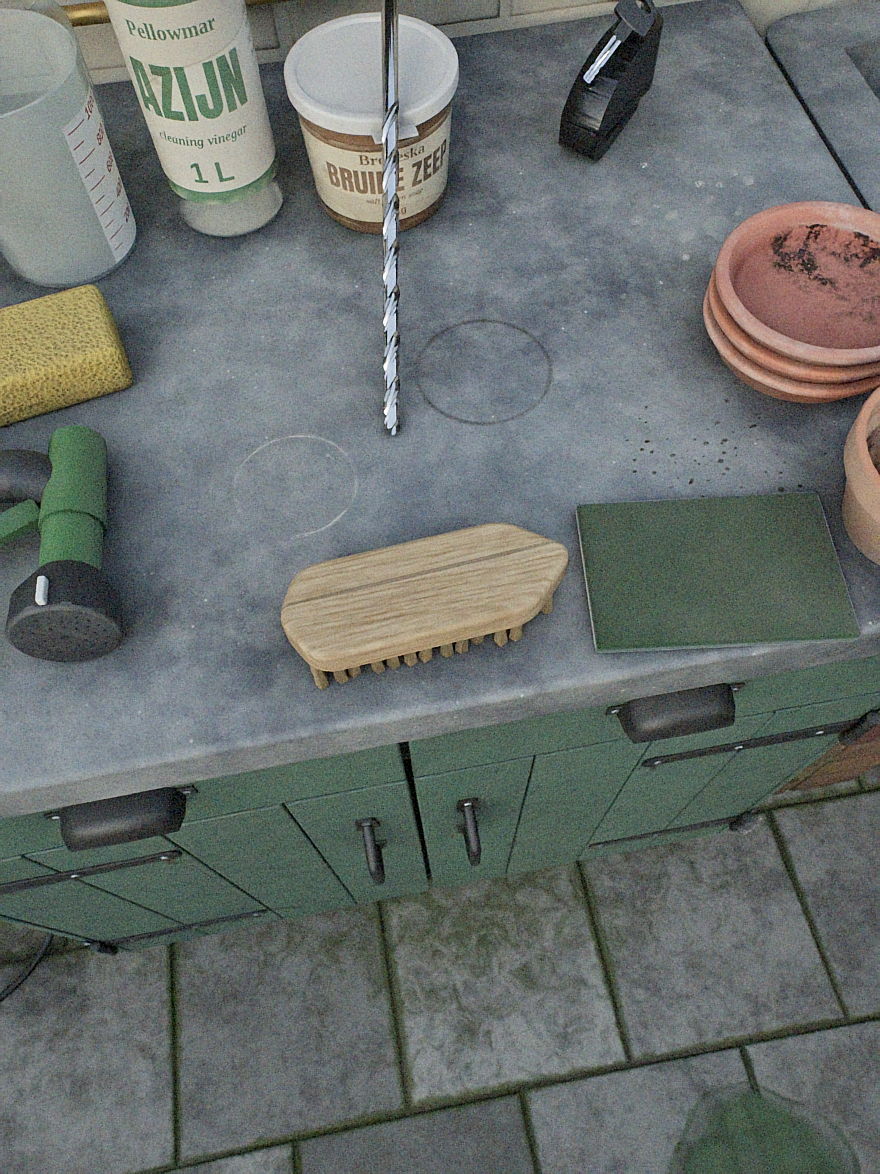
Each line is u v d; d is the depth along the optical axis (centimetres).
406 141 59.6
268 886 95.1
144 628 51.0
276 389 59.5
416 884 112.0
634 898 126.0
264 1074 116.9
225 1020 120.1
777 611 49.4
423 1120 114.0
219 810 66.0
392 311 56.5
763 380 55.4
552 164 69.8
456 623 45.1
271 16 75.3
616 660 49.2
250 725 47.9
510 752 66.9
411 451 56.6
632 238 65.5
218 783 60.2
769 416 57.1
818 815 131.0
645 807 95.2
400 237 66.3
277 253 65.8
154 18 52.5
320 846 83.0
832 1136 112.1
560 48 77.0
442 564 46.8
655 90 73.8
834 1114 113.2
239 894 95.9
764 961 121.8
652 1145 112.1
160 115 58.3
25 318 57.7
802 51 78.8
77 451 52.8
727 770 86.2
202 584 52.3
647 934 123.7
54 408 58.4
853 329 55.5
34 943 125.8
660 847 129.4
